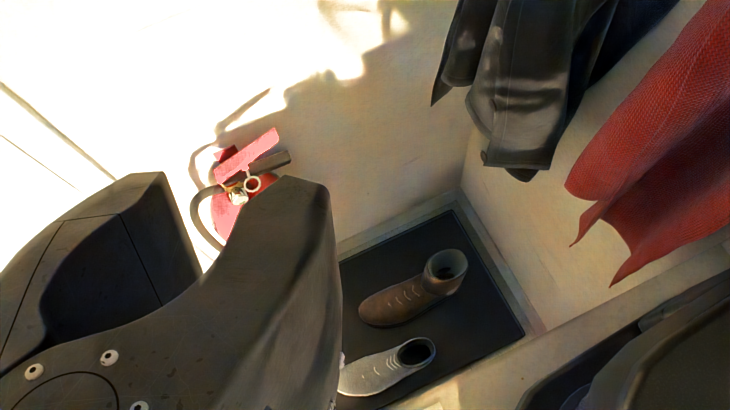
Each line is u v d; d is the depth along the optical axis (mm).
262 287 125
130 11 588
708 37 374
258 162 800
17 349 115
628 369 292
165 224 183
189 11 624
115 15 586
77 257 142
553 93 579
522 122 615
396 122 1063
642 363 249
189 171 901
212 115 803
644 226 691
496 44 560
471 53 629
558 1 482
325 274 153
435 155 1282
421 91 1003
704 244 632
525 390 539
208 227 1100
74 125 698
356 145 1073
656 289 566
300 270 131
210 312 120
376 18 775
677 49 429
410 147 1186
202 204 1011
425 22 832
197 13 632
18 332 119
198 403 103
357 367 1367
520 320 1442
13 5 525
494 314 1453
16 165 716
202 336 115
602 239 869
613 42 606
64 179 781
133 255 164
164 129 783
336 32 764
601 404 310
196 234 1103
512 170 761
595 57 567
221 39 683
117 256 158
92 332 149
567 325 561
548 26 504
